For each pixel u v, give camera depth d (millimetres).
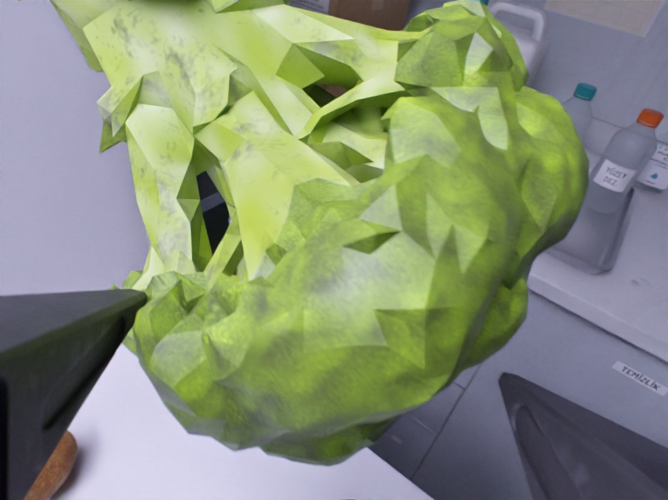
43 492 356
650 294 679
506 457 923
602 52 986
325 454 96
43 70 335
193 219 114
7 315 61
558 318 705
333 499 423
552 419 79
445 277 63
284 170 93
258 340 65
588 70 1016
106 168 419
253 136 103
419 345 63
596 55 995
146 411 460
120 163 428
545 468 79
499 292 95
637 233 810
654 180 929
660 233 823
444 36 86
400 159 70
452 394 932
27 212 377
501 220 71
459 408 939
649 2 901
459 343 68
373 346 61
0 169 344
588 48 998
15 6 302
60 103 357
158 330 77
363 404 67
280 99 116
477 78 88
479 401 895
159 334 77
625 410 710
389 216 62
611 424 80
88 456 419
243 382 68
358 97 106
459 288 64
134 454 427
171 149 116
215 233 1195
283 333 64
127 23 109
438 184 67
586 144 1071
